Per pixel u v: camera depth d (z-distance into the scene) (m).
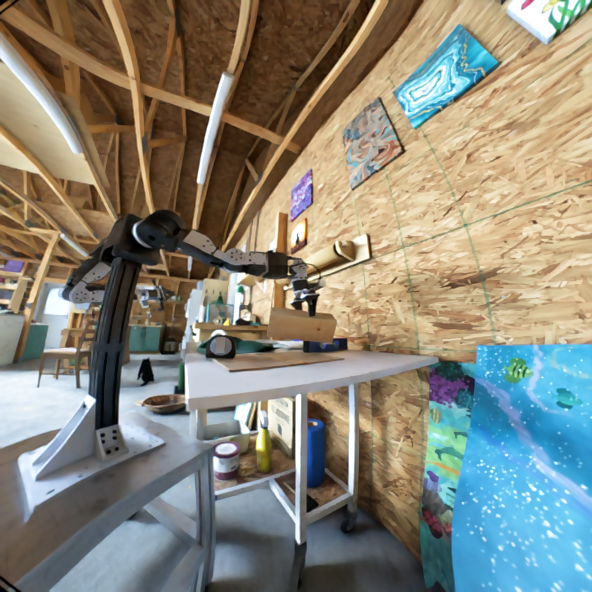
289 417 0.832
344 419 0.775
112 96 1.980
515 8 0.392
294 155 1.801
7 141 1.172
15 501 0.237
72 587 0.364
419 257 0.622
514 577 0.190
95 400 0.377
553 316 0.320
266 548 0.434
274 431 0.920
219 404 0.201
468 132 0.492
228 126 2.658
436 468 0.403
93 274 0.520
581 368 0.251
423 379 0.545
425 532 0.355
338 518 0.543
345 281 0.921
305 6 0.963
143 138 1.390
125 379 2.243
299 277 0.614
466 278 0.492
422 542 0.353
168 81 1.726
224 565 0.392
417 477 0.470
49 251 2.653
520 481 0.224
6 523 0.214
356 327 0.817
